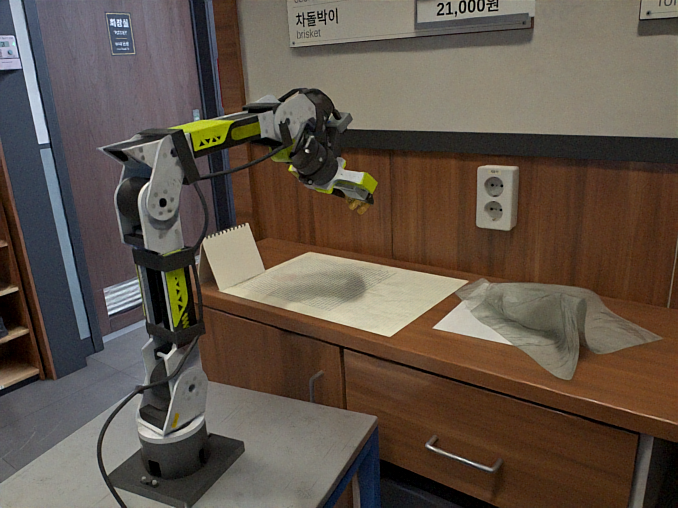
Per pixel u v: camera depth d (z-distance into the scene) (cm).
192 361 80.2
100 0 282.6
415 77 116.7
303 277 124.5
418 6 110.1
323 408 98.1
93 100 288.5
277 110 84.3
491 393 84.1
